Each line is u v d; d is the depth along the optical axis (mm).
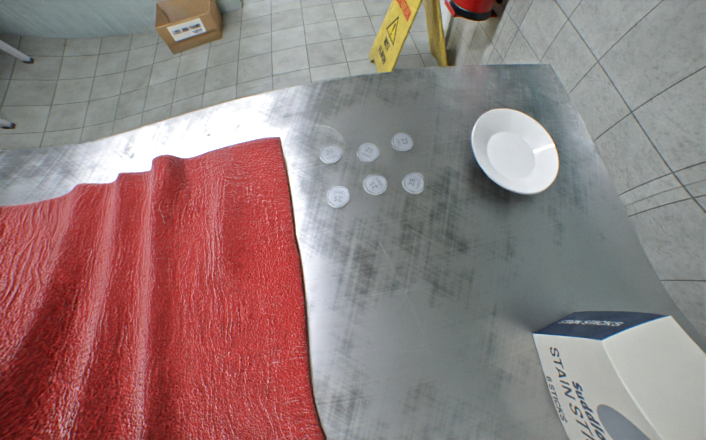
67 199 305
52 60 1568
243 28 1626
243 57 1534
